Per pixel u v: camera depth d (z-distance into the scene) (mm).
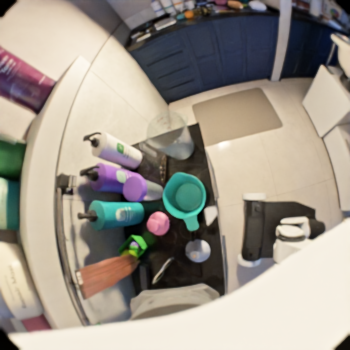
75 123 372
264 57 843
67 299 78
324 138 775
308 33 352
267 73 1034
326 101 566
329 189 734
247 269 904
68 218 298
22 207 92
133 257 365
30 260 66
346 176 539
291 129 987
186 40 750
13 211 94
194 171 446
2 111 120
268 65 928
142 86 959
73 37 297
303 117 941
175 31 662
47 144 115
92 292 194
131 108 754
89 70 427
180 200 438
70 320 61
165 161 474
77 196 348
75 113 372
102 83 516
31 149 105
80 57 155
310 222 573
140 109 866
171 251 416
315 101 710
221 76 1150
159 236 443
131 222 417
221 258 354
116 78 629
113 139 395
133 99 792
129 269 331
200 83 1247
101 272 242
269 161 1035
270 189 990
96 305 250
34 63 174
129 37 787
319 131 799
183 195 438
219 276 340
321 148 825
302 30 362
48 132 116
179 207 429
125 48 731
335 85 384
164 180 468
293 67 833
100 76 500
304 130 926
